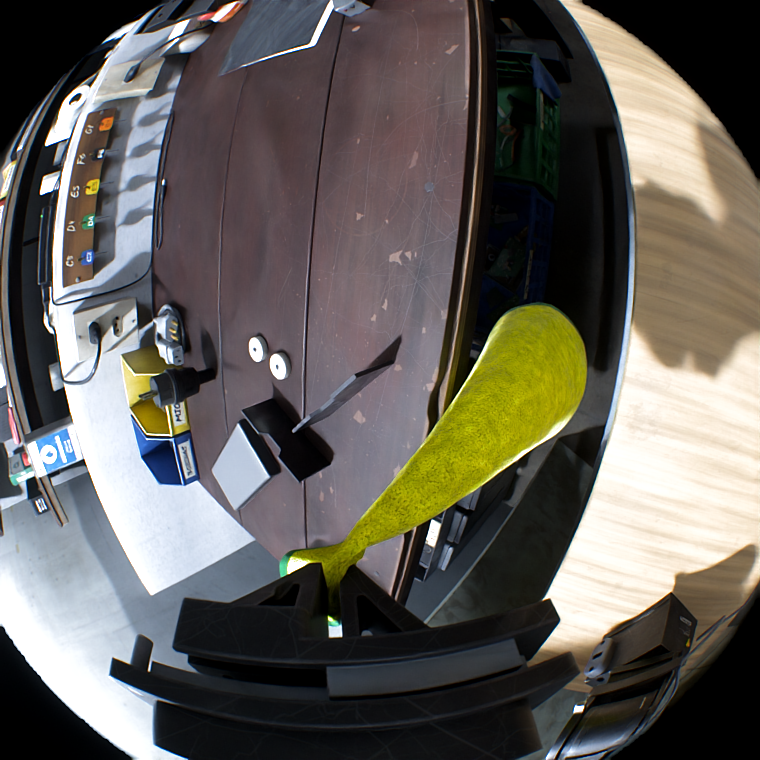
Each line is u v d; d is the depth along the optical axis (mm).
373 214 219
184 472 528
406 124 182
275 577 821
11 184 283
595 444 906
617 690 130
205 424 472
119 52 186
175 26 233
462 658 59
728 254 119
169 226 417
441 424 159
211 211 337
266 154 263
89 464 496
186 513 715
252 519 464
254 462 372
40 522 700
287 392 325
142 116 345
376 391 259
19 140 199
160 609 638
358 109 197
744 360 129
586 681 193
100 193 364
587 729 100
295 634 64
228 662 63
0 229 325
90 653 409
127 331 471
